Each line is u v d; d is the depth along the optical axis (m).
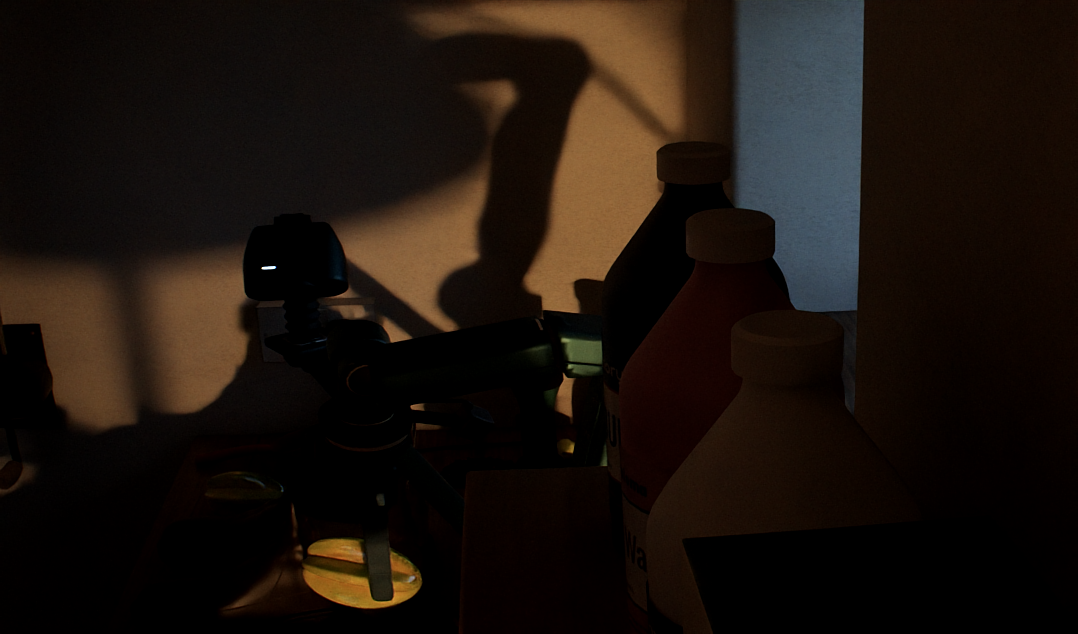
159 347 1.892
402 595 1.216
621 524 0.741
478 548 0.761
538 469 0.861
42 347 1.863
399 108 1.837
